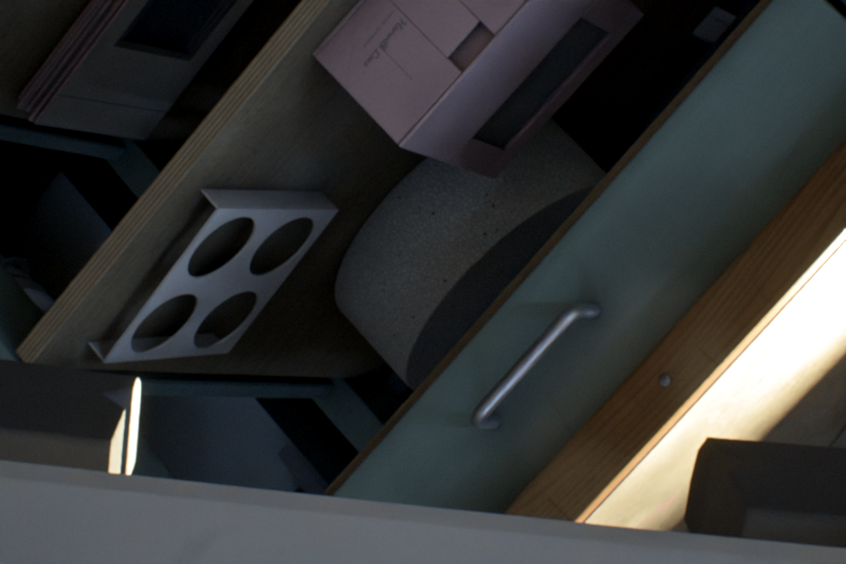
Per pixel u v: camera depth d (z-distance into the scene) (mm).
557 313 1428
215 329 1808
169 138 2247
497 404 1404
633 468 1380
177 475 2191
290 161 1685
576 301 1422
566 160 1868
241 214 1642
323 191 1760
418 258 1824
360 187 1801
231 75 2241
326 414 2078
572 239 1428
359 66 1569
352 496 1481
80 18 1976
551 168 1850
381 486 1472
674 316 1392
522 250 1854
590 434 1377
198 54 2096
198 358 1825
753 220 1374
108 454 117
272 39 1568
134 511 78
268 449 2147
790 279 1329
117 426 120
